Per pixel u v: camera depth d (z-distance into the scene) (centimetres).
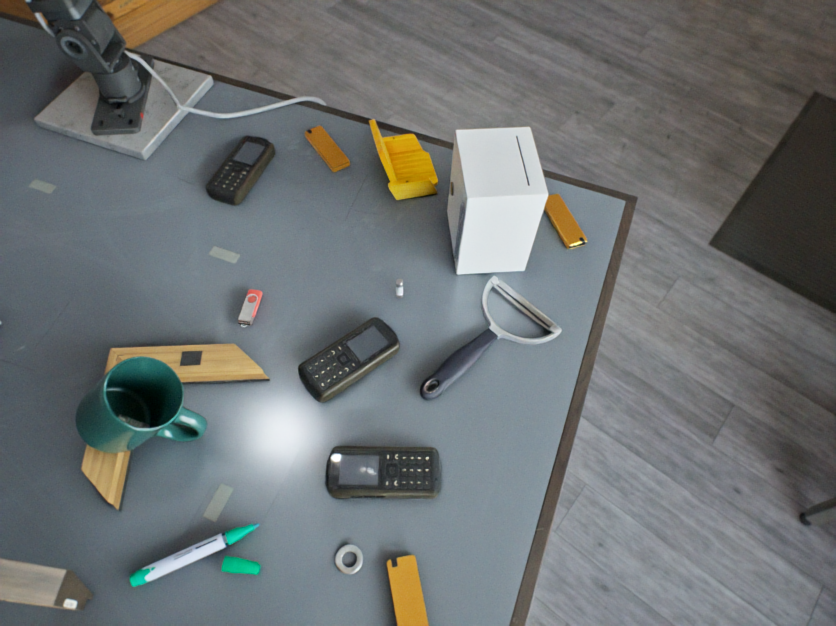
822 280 190.2
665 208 205.7
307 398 73.2
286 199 90.2
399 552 64.1
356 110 228.3
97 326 77.9
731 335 179.4
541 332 79.0
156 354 73.5
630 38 256.9
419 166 93.4
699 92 239.0
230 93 102.6
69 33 85.0
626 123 228.1
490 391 74.3
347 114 100.5
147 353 73.5
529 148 74.4
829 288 188.6
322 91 233.7
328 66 241.9
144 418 70.2
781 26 264.5
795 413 166.5
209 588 61.9
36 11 82.9
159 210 88.5
